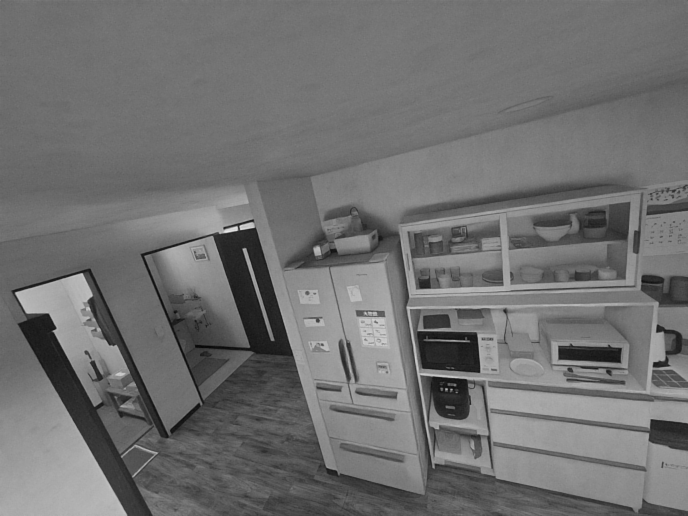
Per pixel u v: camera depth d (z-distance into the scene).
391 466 1.919
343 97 0.475
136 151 0.527
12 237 1.859
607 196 1.327
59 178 0.602
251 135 0.591
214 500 2.220
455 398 1.883
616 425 1.485
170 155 0.611
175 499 2.296
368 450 1.930
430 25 0.300
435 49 0.363
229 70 0.303
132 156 0.555
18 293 3.197
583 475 1.655
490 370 1.710
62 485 0.680
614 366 1.519
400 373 1.640
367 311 1.587
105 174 0.657
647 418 1.427
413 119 0.799
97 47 0.223
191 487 2.370
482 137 1.711
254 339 4.218
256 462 2.472
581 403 1.526
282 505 2.075
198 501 2.239
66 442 0.694
